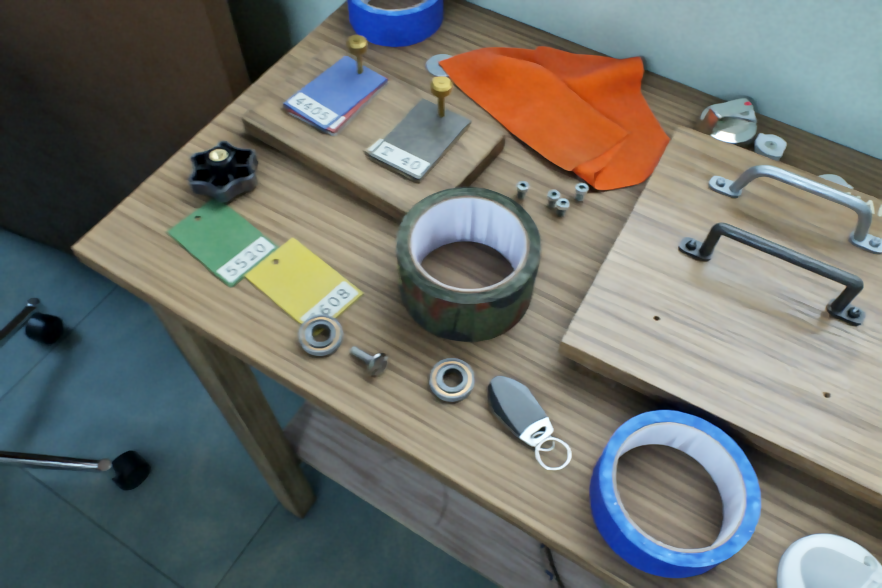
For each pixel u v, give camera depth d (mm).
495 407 483
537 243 500
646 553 406
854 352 481
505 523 979
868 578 397
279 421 1292
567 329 490
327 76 633
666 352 481
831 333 489
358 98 618
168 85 839
